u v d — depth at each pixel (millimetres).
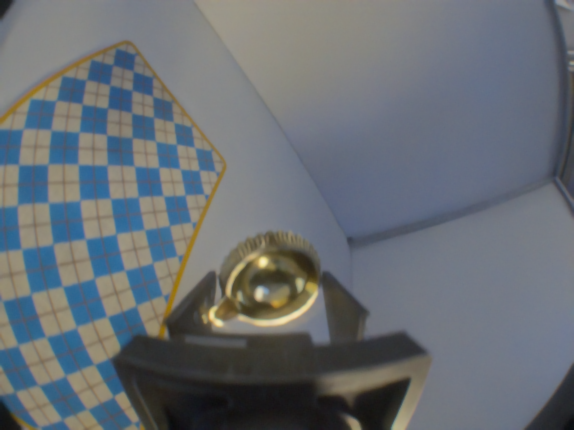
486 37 268
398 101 441
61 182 106
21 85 59
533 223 458
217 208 270
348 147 545
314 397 50
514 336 328
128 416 87
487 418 223
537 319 302
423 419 331
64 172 109
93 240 125
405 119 469
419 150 522
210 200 257
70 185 113
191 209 227
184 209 219
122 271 141
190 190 233
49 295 79
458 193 602
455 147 495
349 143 537
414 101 433
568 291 257
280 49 390
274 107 488
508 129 412
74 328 88
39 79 77
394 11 297
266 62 412
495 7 199
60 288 89
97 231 130
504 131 421
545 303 307
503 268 463
